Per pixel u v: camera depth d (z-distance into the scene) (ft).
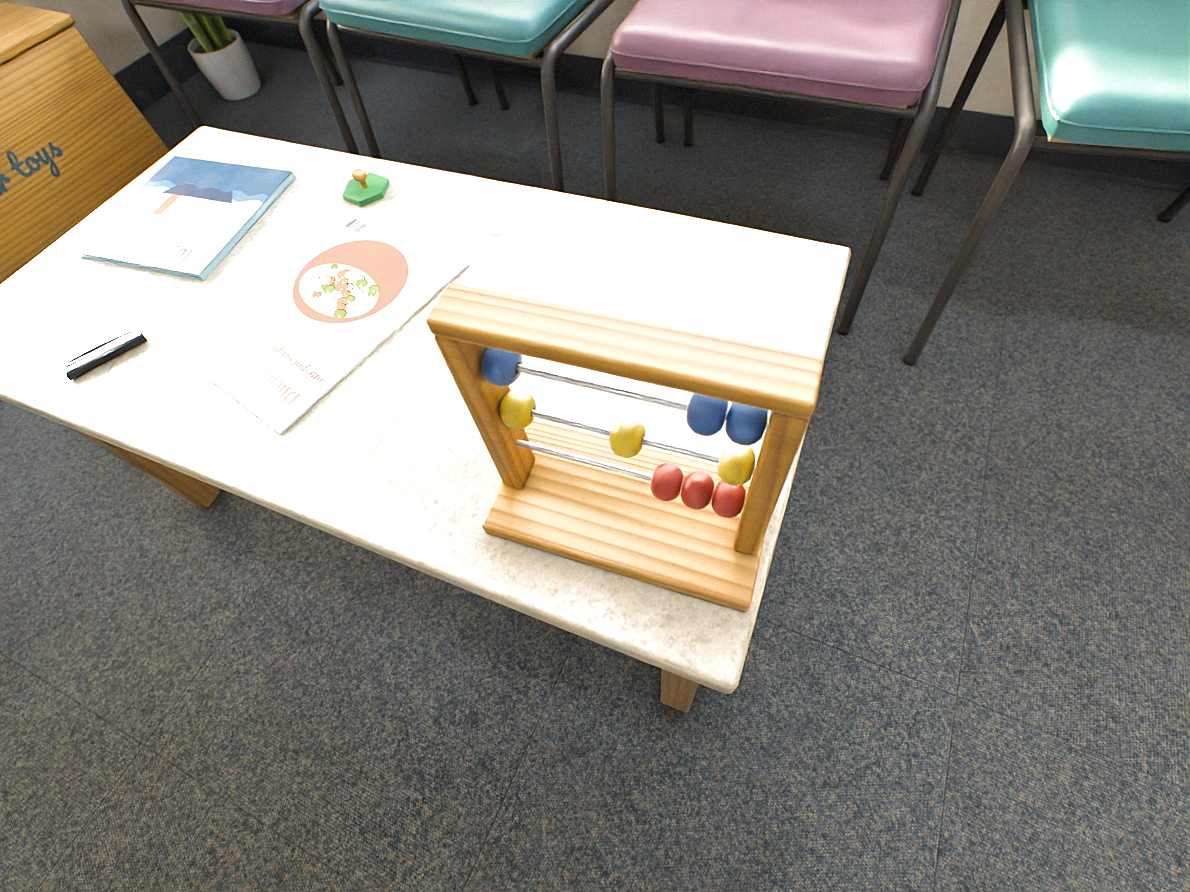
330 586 3.017
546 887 2.285
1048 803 2.305
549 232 2.255
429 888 2.312
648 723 2.566
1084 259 3.799
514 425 1.315
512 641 2.800
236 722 2.698
